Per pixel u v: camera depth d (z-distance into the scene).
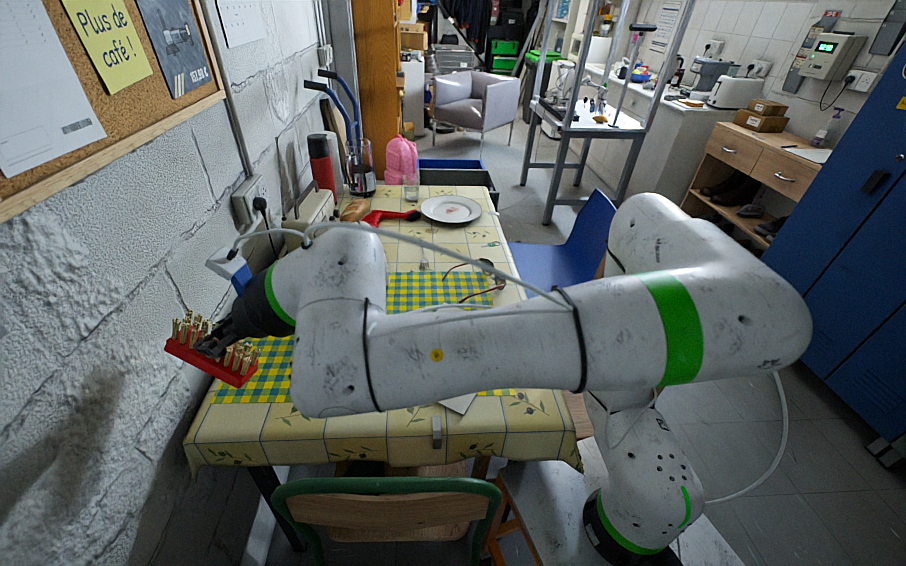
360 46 2.917
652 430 0.674
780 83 2.420
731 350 0.354
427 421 0.760
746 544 1.269
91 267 0.554
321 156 1.354
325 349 0.379
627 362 0.358
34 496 0.469
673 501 0.589
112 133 0.579
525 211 3.180
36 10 0.461
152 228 0.683
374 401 0.378
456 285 1.117
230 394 0.790
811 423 1.652
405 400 0.383
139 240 0.651
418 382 0.373
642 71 3.318
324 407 0.381
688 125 2.623
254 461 0.759
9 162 0.430
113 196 0.595
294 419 0.752
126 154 0.623
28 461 0.462
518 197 3.397
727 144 2.417
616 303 0.367
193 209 0.809
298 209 1.102
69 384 0.517
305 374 0.376
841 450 1.555
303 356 0.384
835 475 1.470
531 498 0.816
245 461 0.757
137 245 0.646
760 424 1.638
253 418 0.750
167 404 0.720
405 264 1.195
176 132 0.754
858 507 1.378
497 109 3.981
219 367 0.616
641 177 3.083
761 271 0.377
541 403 0.804
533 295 1.544
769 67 2.555
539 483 0.842
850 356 1.607
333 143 1.454
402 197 1.582
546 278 1.666
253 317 0.500
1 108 0.422
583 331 0.363
